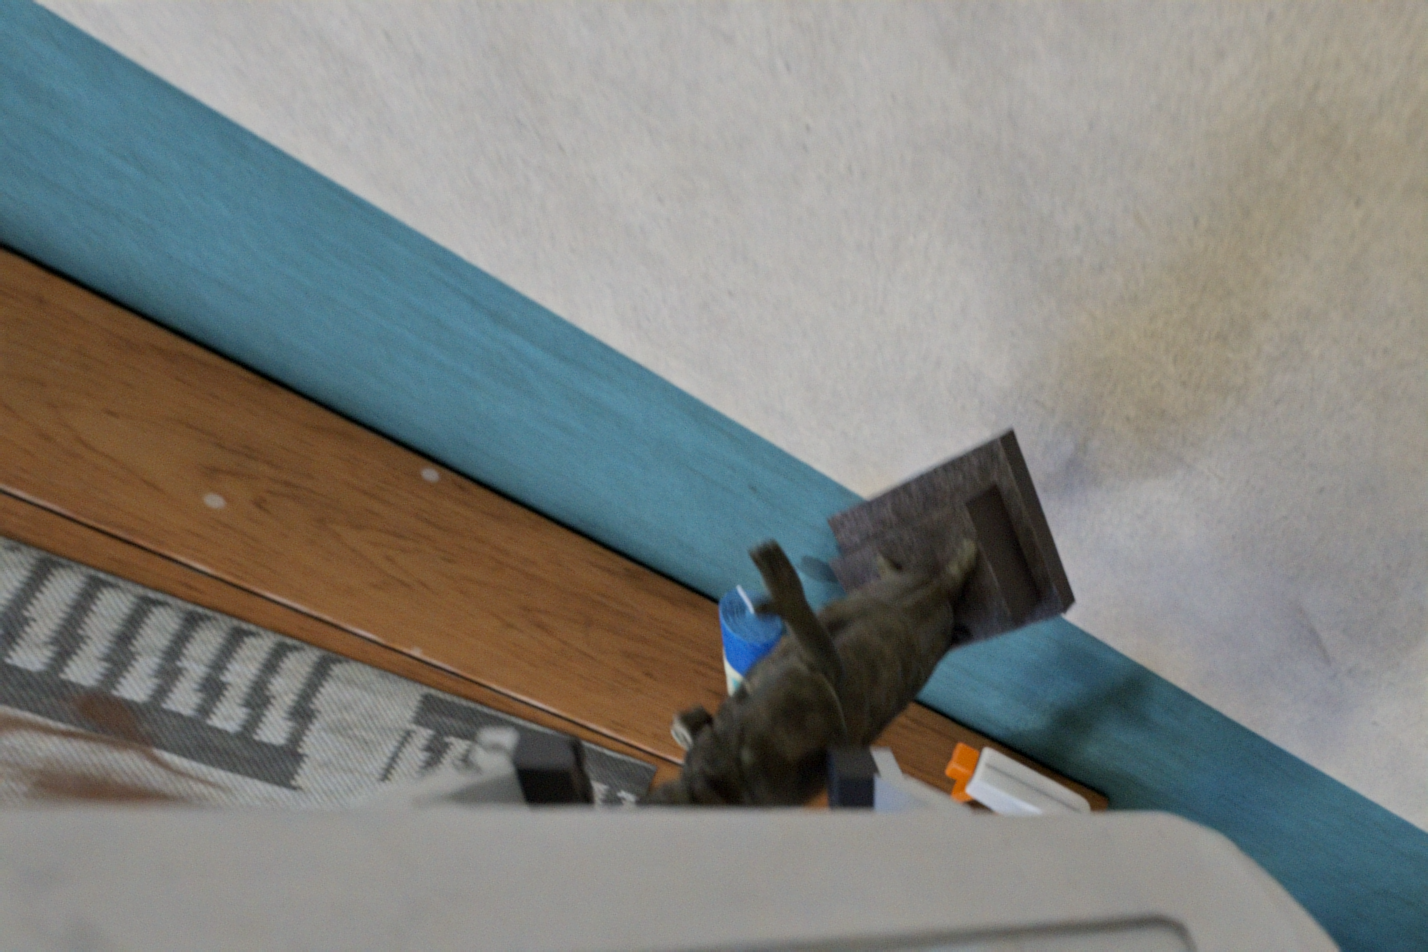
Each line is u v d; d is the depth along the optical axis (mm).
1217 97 216
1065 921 112
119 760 386
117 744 386
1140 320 281
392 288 358
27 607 377
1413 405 283
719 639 536
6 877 71
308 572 434
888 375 332
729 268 304
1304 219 238
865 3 217
